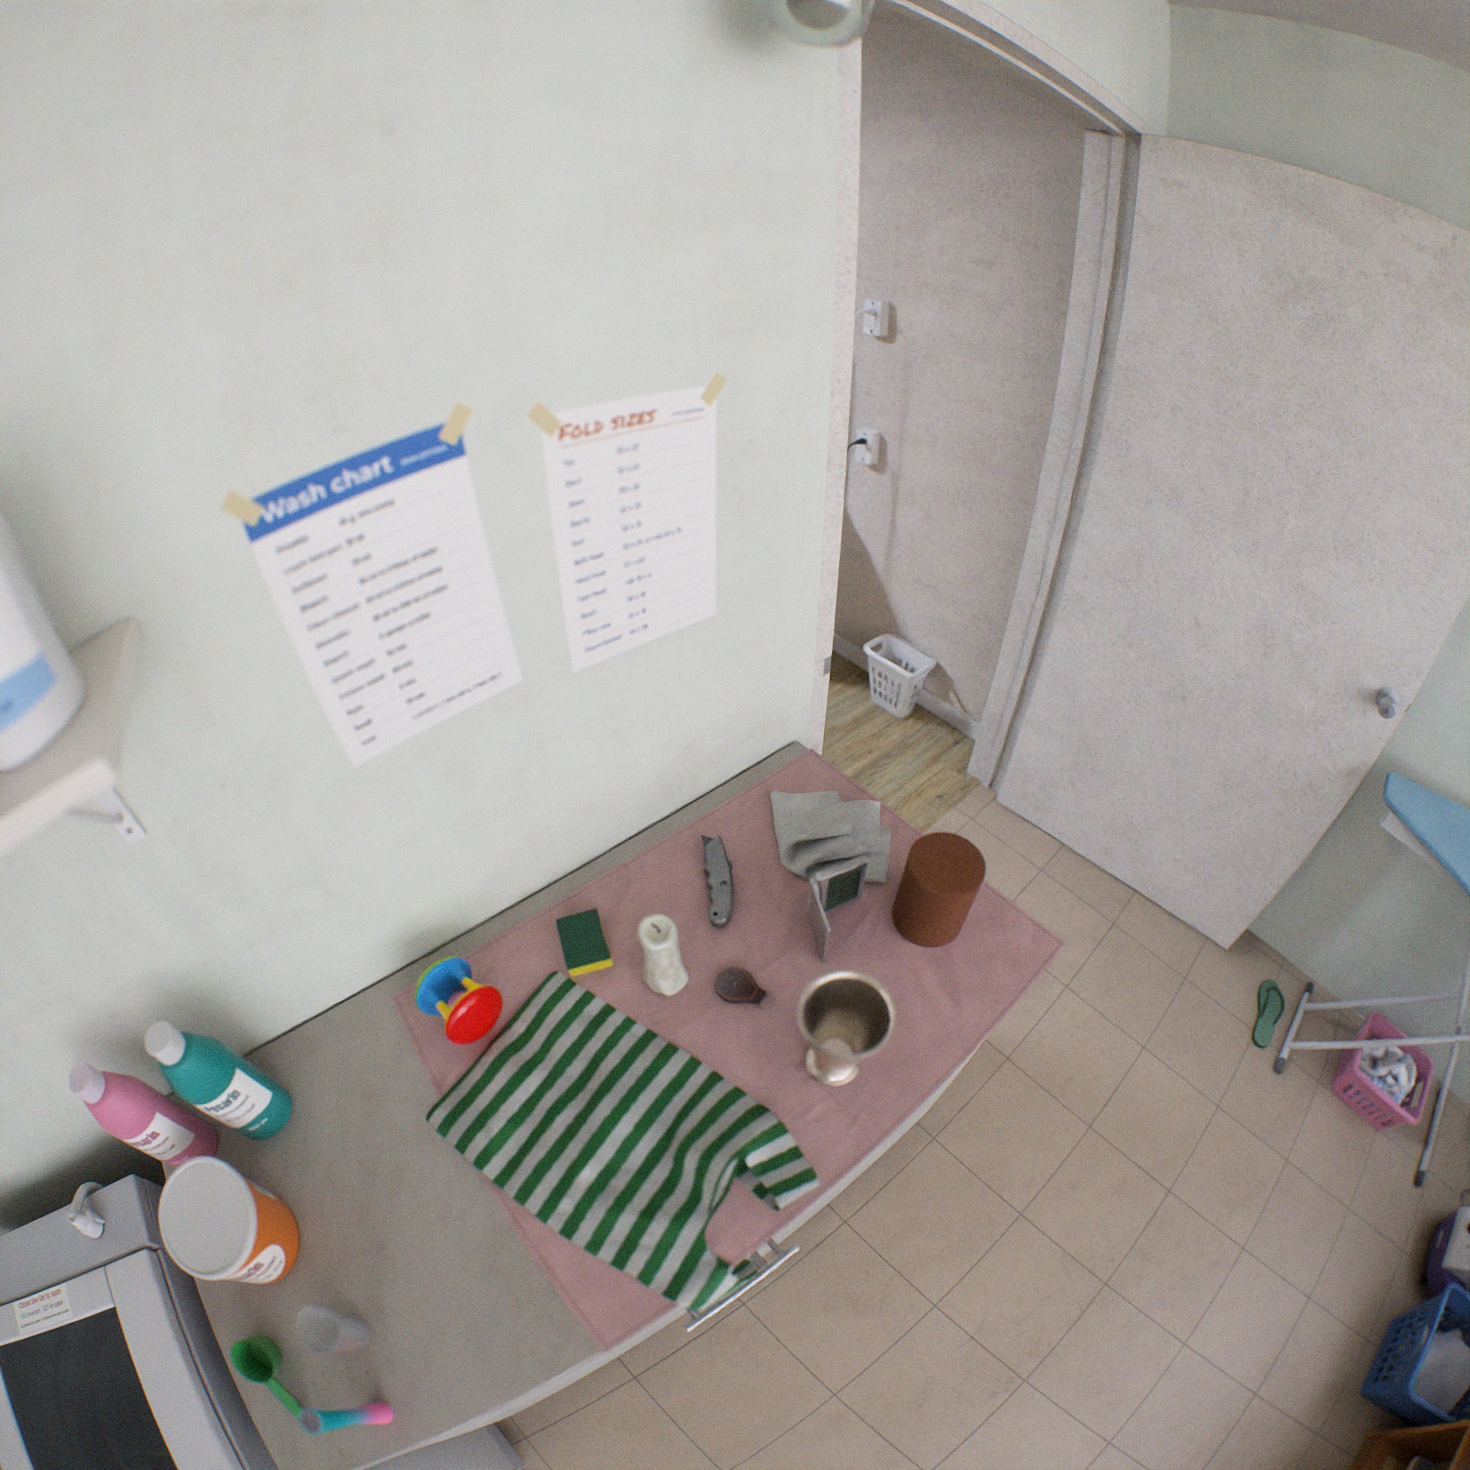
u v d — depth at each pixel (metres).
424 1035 0.706
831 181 0.588
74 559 0.322
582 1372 0.716
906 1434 0.789
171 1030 0.455
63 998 0.426
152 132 0.195
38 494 0.277
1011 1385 0.845
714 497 0.748
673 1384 0.903
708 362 0.641
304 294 0.358
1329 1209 0.953
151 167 0.213
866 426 2.177
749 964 0.804
